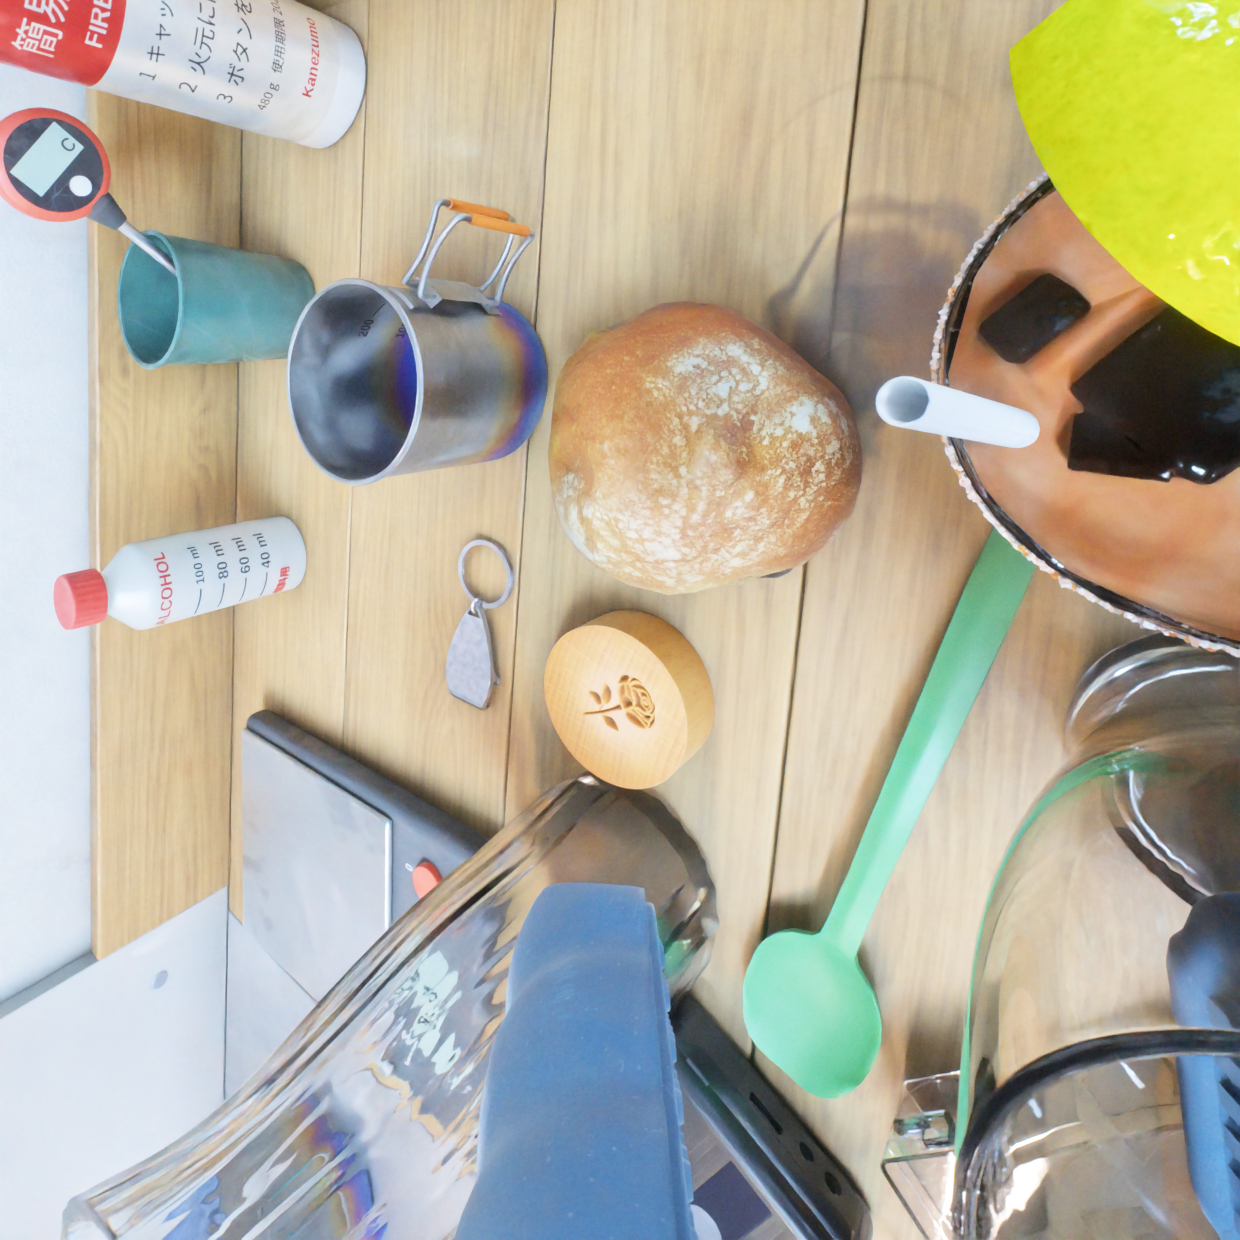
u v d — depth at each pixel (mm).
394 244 368
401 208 363
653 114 270
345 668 414
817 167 233
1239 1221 88
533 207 309
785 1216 226
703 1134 243
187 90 321
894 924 230
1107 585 113
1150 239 91
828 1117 246
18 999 421
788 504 202
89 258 403
